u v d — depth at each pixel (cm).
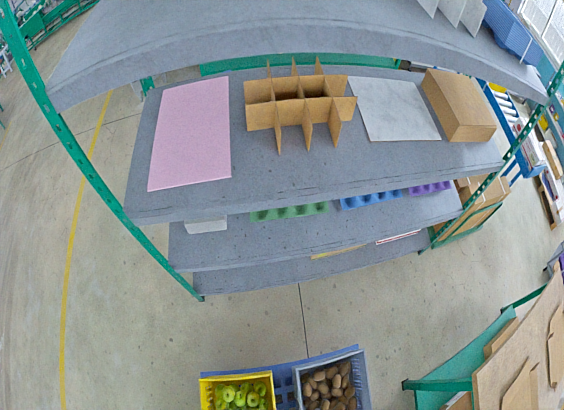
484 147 82.4
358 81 91.3
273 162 73.4
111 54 30.6
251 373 114.9
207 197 68.0
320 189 70.0
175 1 37.3
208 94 85.3
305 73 92.1
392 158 75.7
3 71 329.2
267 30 32.5
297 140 77.2
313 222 111.9
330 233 109.8
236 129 78.6
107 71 30.4
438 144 80.1
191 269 102.1
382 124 81.6
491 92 148.6
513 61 44.3
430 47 35.5
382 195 117.2
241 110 82.4
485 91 156.6
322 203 114.4
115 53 30.6
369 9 37.0
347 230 110.5
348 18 34.3
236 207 68.4
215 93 85.4
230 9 34.3
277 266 145.7
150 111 82.9
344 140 77.9
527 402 44.6
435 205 116.9
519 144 65.8
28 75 22.9
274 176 71.3
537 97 43.2
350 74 93.5
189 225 99.1
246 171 71.9
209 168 71.5
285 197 68.7
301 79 78.2
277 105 72.5
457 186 138.2
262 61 227.3
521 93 42.8
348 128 80.3
